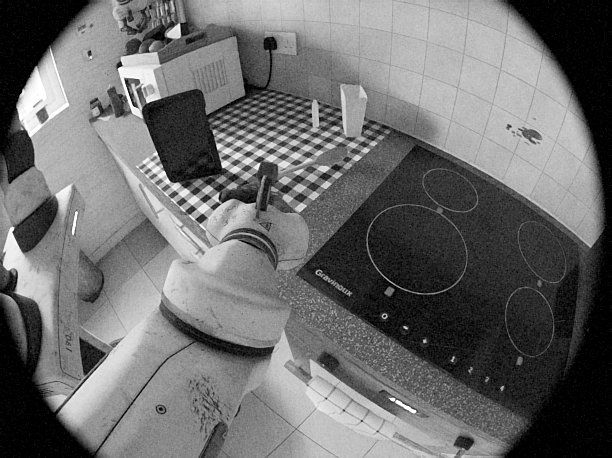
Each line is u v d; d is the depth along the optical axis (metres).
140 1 0.490
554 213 0.516
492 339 0.359
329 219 0.562
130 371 0.088
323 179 0.639
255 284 0.186
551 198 0.505
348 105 0.660
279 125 0.813
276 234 0.276
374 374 0.384
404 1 0.476
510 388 0.293
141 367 0.093
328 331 0.415
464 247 0.487
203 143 0.600
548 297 0.381
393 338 0.392
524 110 0.447
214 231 0.283
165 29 0.772
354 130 0.729
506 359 0.329
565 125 0.370
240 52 0.979
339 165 0.670
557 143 0.415
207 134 0.581
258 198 0.265
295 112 0.865
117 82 1.210
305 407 1.069
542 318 0.357
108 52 1.043
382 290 0.447
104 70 1.087
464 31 0.433
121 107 1.056
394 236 0.517
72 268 0.427
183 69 0.716
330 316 0.431
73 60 0.884
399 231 0.524
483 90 0.504
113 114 1.120
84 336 0.693
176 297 0.146
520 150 0.519
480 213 0.540
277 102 0.927
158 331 0.128
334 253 0.502
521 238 0.485
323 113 0.851
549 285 0.398
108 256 1.676
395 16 0.526
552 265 0.426
